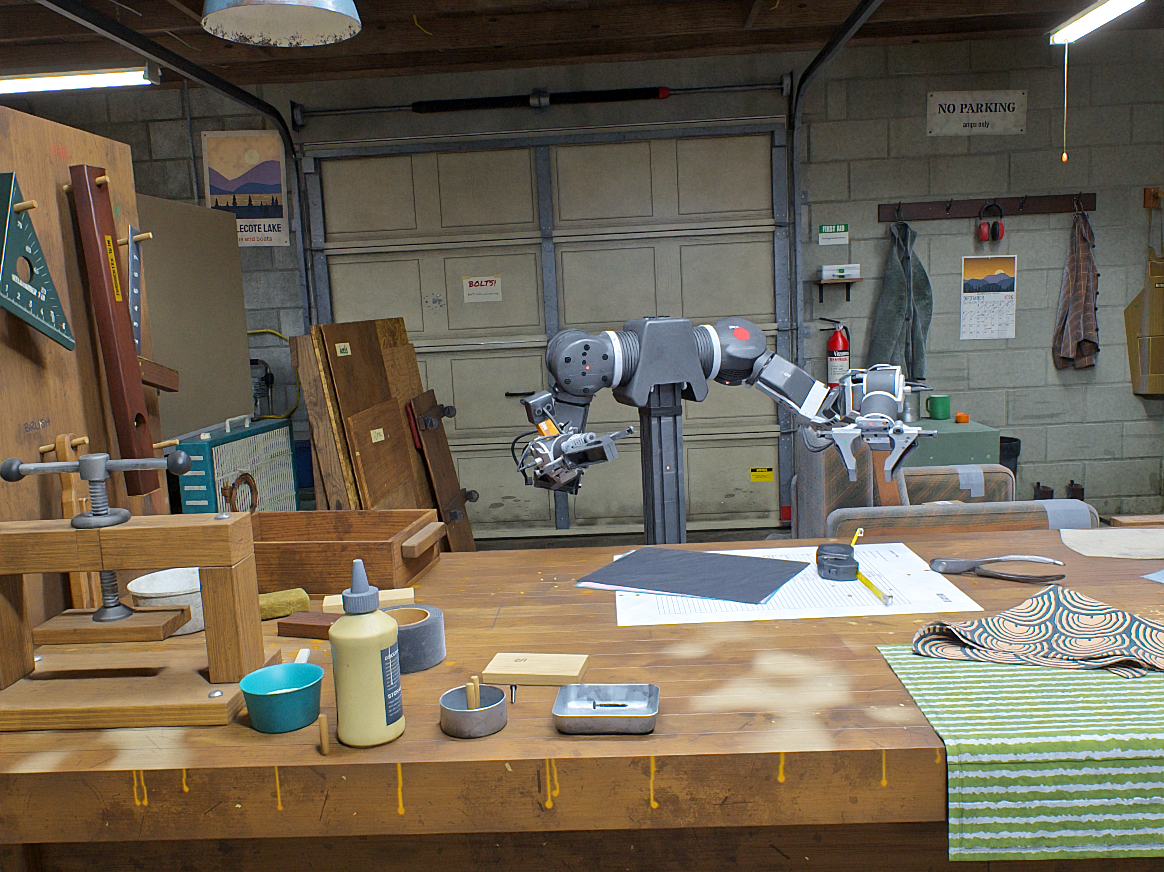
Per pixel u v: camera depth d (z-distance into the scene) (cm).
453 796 89.1
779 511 533.6
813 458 325.1
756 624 120.7
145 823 90.7
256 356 535.8
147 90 518.9
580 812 88.8
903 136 505.8
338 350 297.6
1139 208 505.9
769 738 89.9
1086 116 500.7
